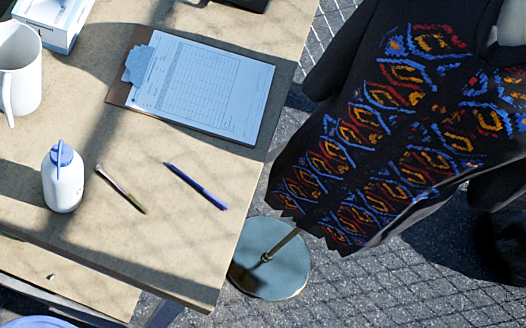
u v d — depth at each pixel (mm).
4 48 999
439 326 1718
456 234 1850
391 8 819
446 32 773
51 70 1100
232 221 989
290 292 1726
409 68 815
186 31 1160
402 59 817
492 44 741
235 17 1183
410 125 865
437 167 895
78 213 978
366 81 886
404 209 1020
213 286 938
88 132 1047
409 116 857
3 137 1032
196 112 1074
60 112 1061
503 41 746
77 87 1087
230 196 1009
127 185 1006
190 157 1037
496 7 725
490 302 1759
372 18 854
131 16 1168
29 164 1012
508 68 742
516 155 812
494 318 1738
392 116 880
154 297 1704
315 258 1787
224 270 950
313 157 1090
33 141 1032
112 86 1089
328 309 1720
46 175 861
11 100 996
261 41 1160
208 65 1122
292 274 1749
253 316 1698
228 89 1101
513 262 1700
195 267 950
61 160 828
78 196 936
